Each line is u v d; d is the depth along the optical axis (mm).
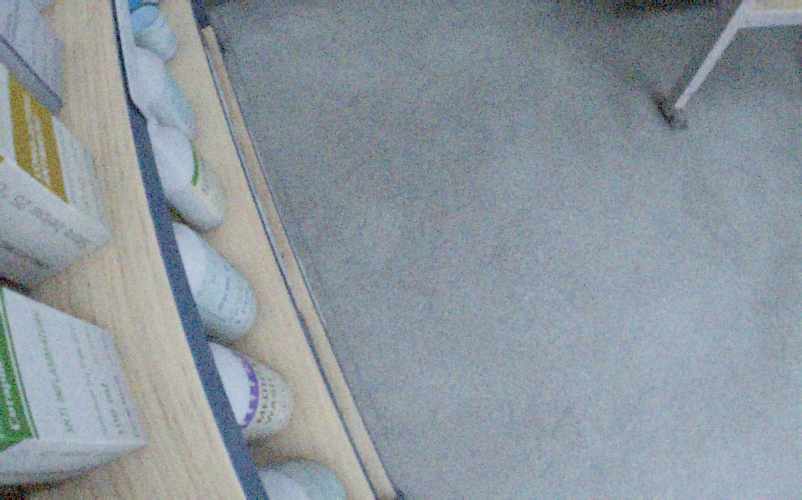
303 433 605
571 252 1016
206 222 655
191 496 214
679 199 1040
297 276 919
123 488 215
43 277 240
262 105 1134
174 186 558
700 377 937
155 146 520
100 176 260
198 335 250
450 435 931
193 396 226
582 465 904
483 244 1027
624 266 1005
